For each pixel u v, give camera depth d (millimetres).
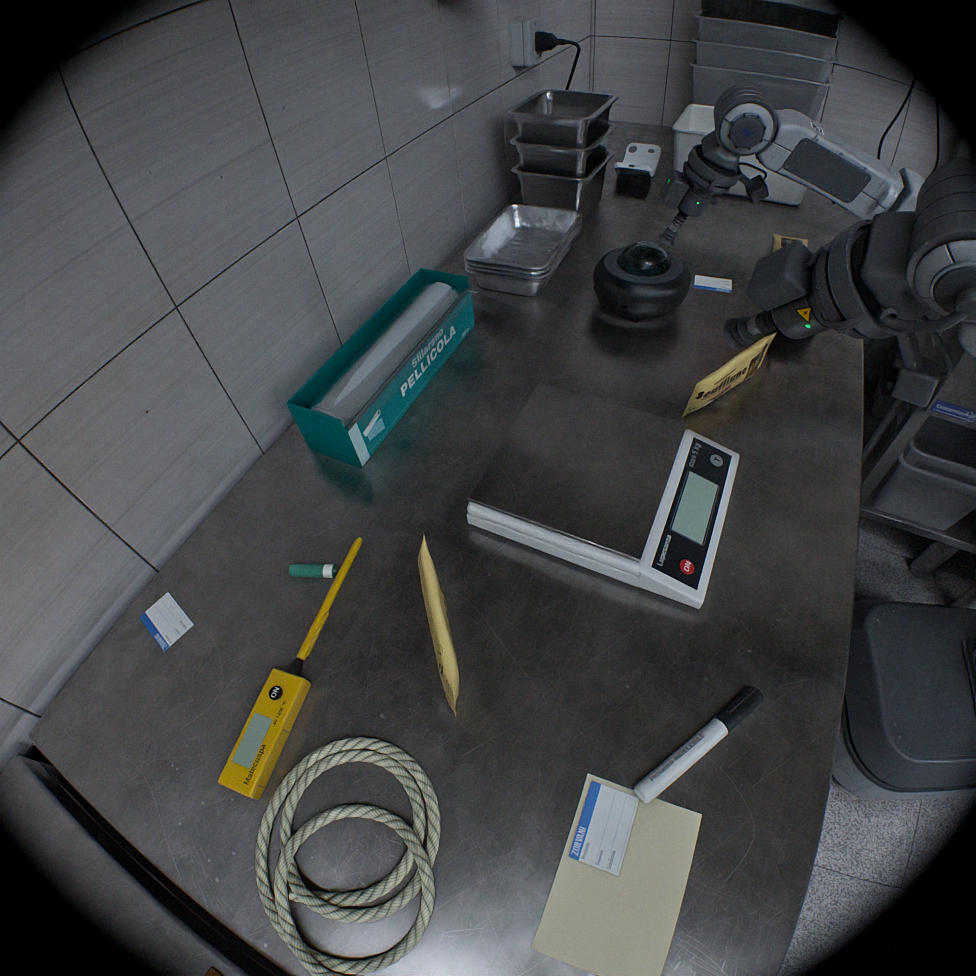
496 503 525
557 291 841
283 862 366
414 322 697
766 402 646
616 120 1374
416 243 867
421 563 481
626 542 483
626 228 957
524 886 362
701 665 454
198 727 456
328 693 469
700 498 531
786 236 905
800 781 384
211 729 454
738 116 515
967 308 208
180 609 534
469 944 340
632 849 370
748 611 480
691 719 426
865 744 940
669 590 478
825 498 549
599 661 466
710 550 500
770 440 607
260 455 695
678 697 439
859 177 534
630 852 368
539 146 868
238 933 349
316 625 496
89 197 397
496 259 874
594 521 501
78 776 429
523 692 455
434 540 562
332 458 653
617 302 739
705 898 343
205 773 429
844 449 588
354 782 419
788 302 318
